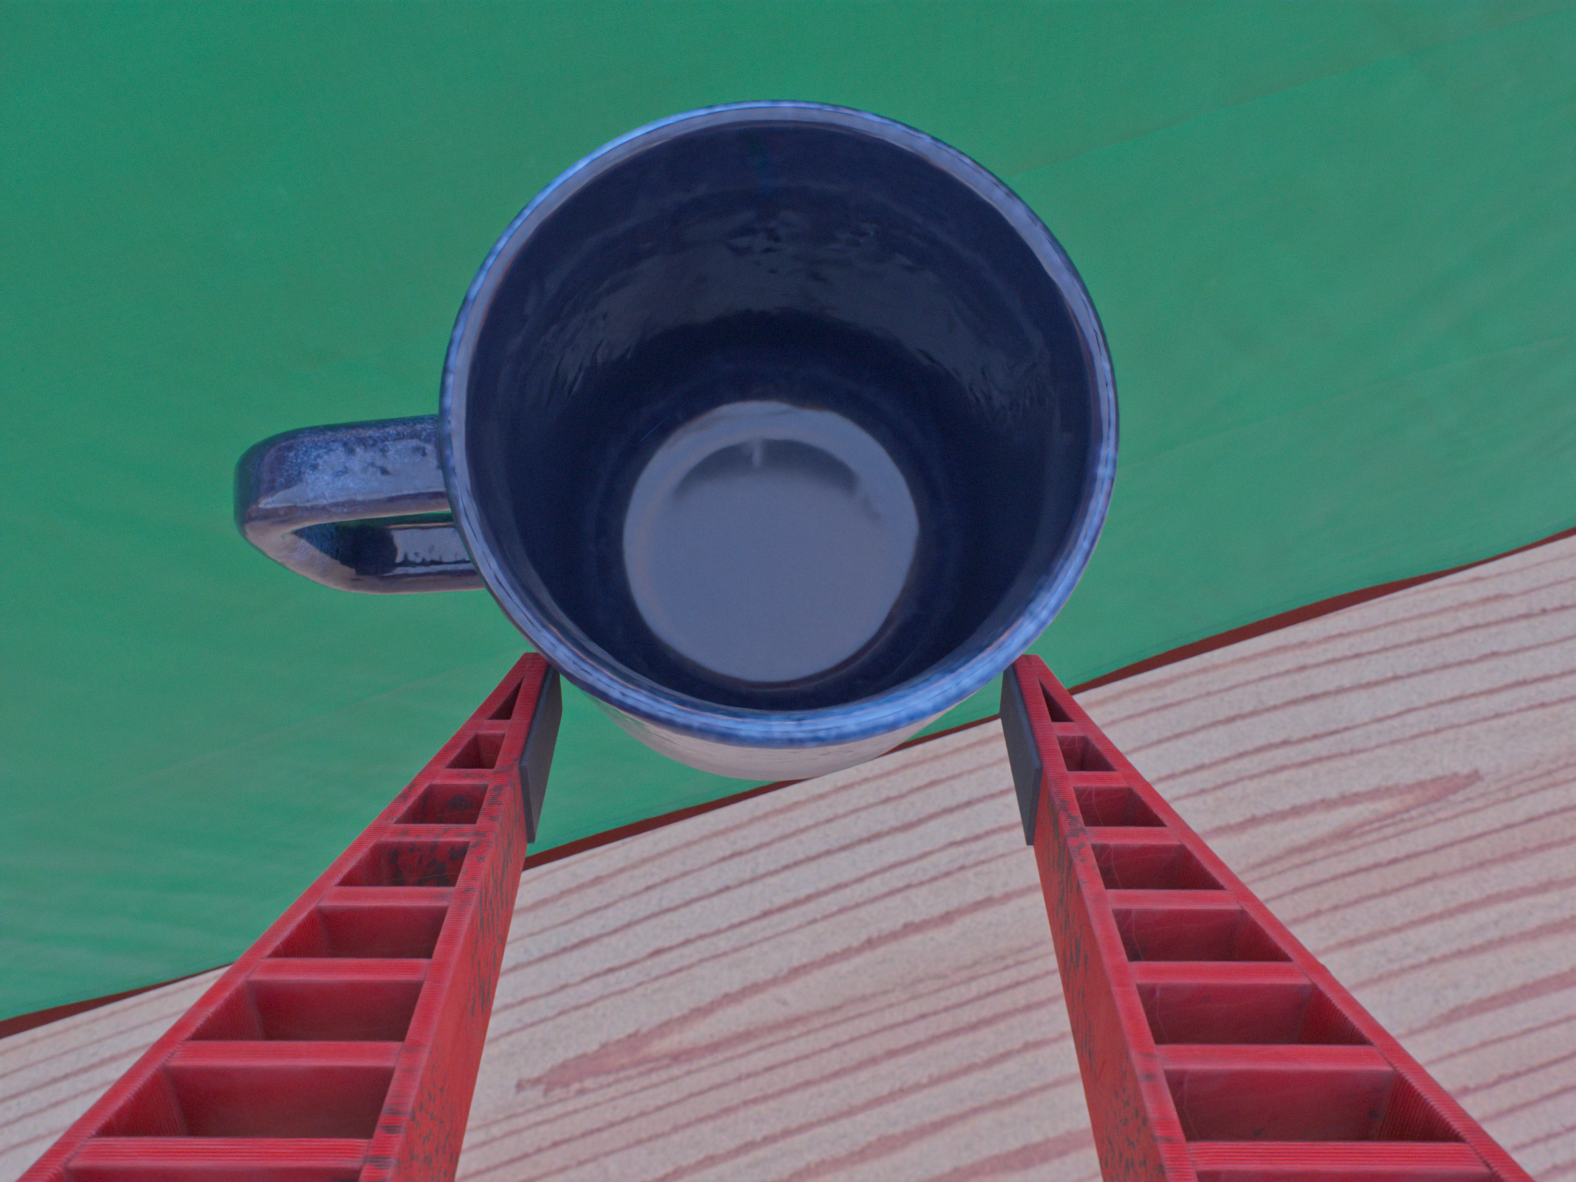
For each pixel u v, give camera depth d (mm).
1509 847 546
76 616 403
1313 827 559
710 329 236
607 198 186
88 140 299
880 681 241
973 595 232
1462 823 553
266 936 151
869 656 245
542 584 181
